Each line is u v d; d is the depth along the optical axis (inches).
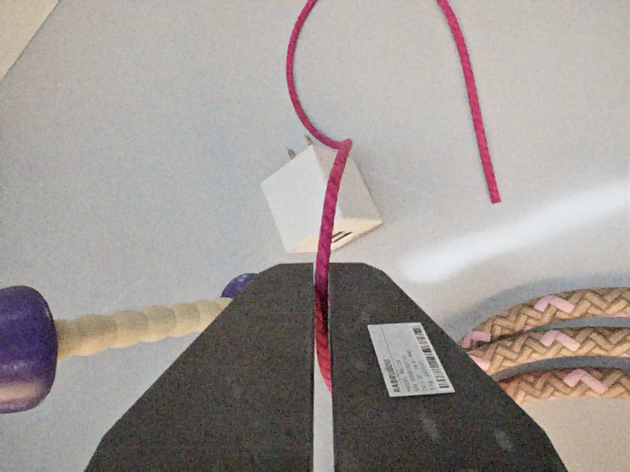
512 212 7.19
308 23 9.61
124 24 13.73
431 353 3.35
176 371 3.24
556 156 6.83
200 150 11.64
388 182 8.48
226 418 2.82
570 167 6.72
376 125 8.64
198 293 11.65
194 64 11.80
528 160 7.06
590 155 6.57
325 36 9.35
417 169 8.14
